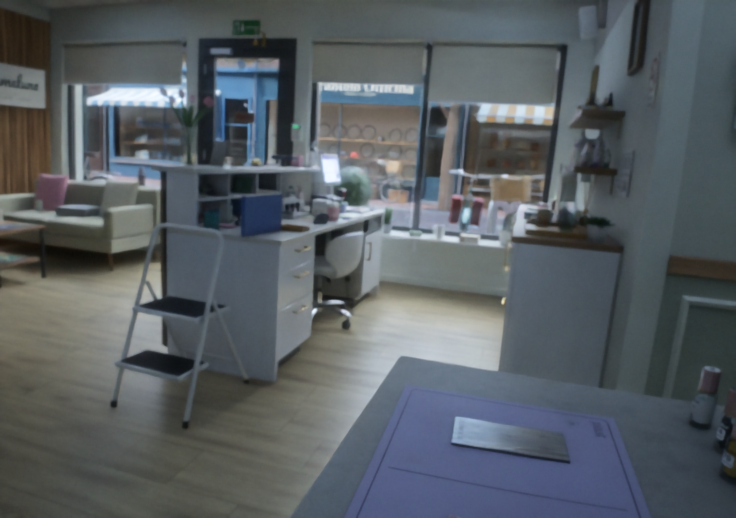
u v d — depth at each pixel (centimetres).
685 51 176.5
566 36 441.6
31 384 253.2
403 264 513.1
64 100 593.4
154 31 544.2
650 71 202.7
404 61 479.2
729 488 51.2
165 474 193.4
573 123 312.7
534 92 454.1
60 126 596.6
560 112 452.9
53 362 281.0
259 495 186.0
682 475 53.3
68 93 595.9
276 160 531.7
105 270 488.1
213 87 537.1
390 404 65.5
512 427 60.9
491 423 61.5
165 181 275.0
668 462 55.8
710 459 56.6
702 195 182.7
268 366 276.7
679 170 183.5
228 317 278.4
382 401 66.2
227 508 177.7
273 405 252.5
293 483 194.3
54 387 252.7
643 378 198.3
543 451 56.1
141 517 168.9
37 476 183.6
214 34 526.7
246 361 279.9
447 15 464.6
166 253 282.3
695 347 191.1
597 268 224.7
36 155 584.4
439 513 45.5
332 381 283.2
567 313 231.2
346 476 50.3
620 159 256.0
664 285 190.7
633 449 58.3
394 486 48.9
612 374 212.4
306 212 392.9
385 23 480.1
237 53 524.1
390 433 58.3
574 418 64.7
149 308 238.8
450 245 497.5
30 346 299.3
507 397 69.8
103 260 527.5
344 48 492.1
